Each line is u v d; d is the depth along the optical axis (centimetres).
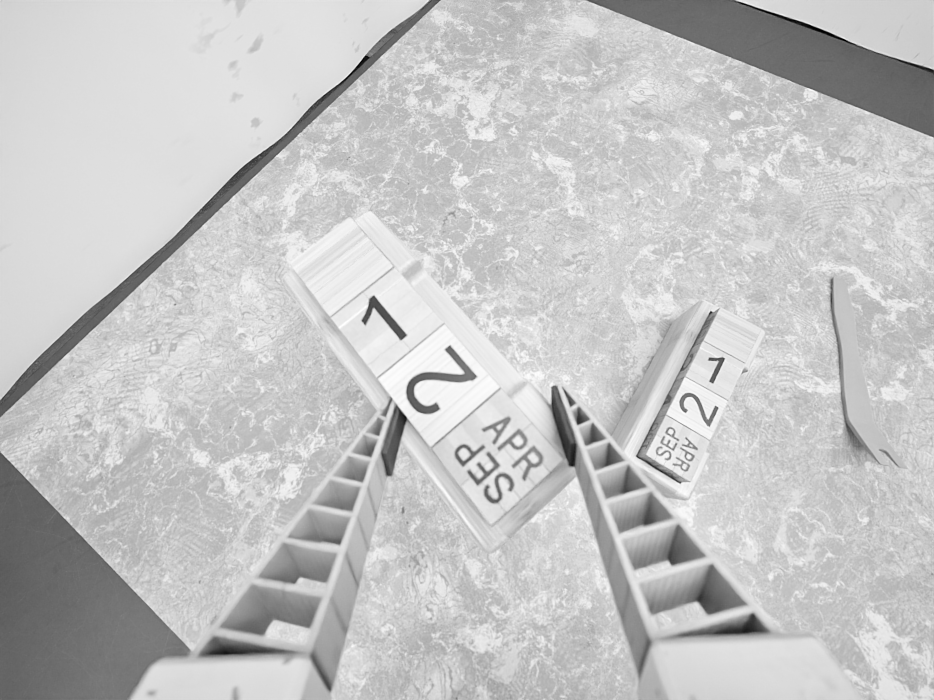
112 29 28.4
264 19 36.0
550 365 34.0
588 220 38.7
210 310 36.7
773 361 33.5
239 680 6.2
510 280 36.8
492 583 28.7
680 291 35.9
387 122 43.6
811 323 34.5
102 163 31.7
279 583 7.9
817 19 46.1
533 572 28.9
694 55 45.6
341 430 32.7
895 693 25.9
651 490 9.4
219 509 30.9
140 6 28.9
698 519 29.7
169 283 37.8
